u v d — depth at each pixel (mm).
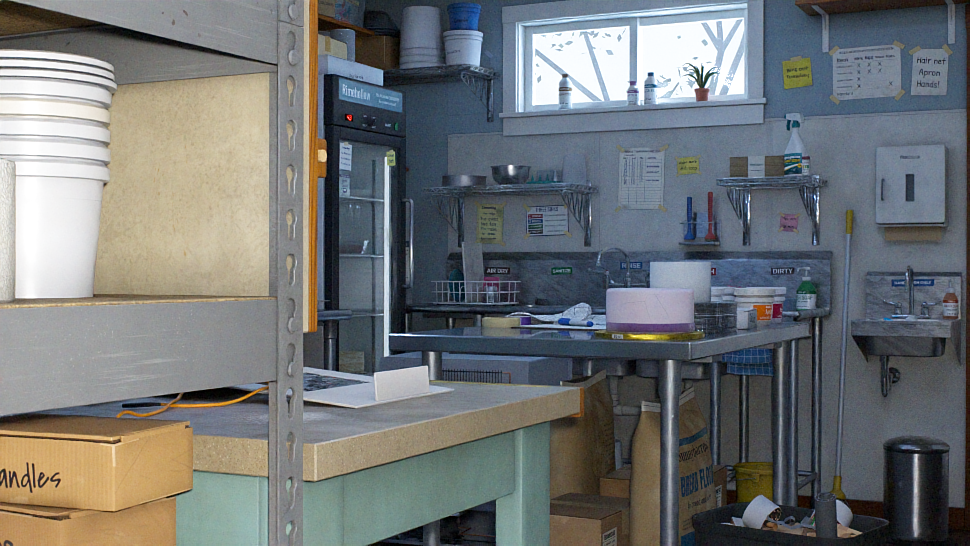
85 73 1025
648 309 2865
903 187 5159
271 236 1120
